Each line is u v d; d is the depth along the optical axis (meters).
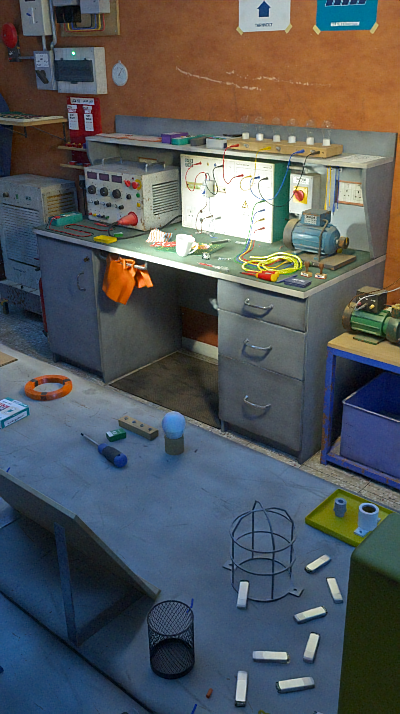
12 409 1.895
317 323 2.920
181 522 1.476
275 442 3.257
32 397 2.004
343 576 1.318
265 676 1.114
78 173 4.516
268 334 2.995
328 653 1.154
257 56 3.366
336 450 3.134
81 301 3.808
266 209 3.407
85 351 3.936
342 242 3.013
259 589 1.291
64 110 4.408
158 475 1.639
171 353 4.310
